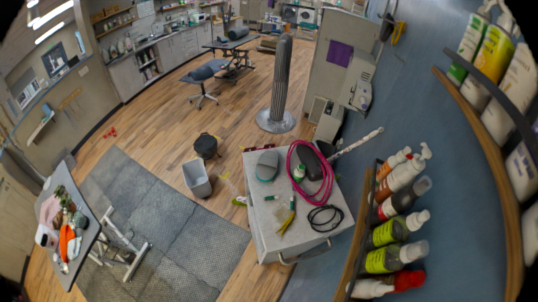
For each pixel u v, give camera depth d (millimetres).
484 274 53
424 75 361
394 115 577
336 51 1540
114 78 2072
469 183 147
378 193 363
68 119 1570
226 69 3129
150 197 1620
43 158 1220
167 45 2769
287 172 664
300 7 5586
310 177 628
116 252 975
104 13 1370
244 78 3105
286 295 1007
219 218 1564
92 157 1870
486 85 70
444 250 153
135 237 1343
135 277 1108
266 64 3555
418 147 352
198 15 3068
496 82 62
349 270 306
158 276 1165
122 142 2066
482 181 117
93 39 1382
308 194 613
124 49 2019
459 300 70
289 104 2655
